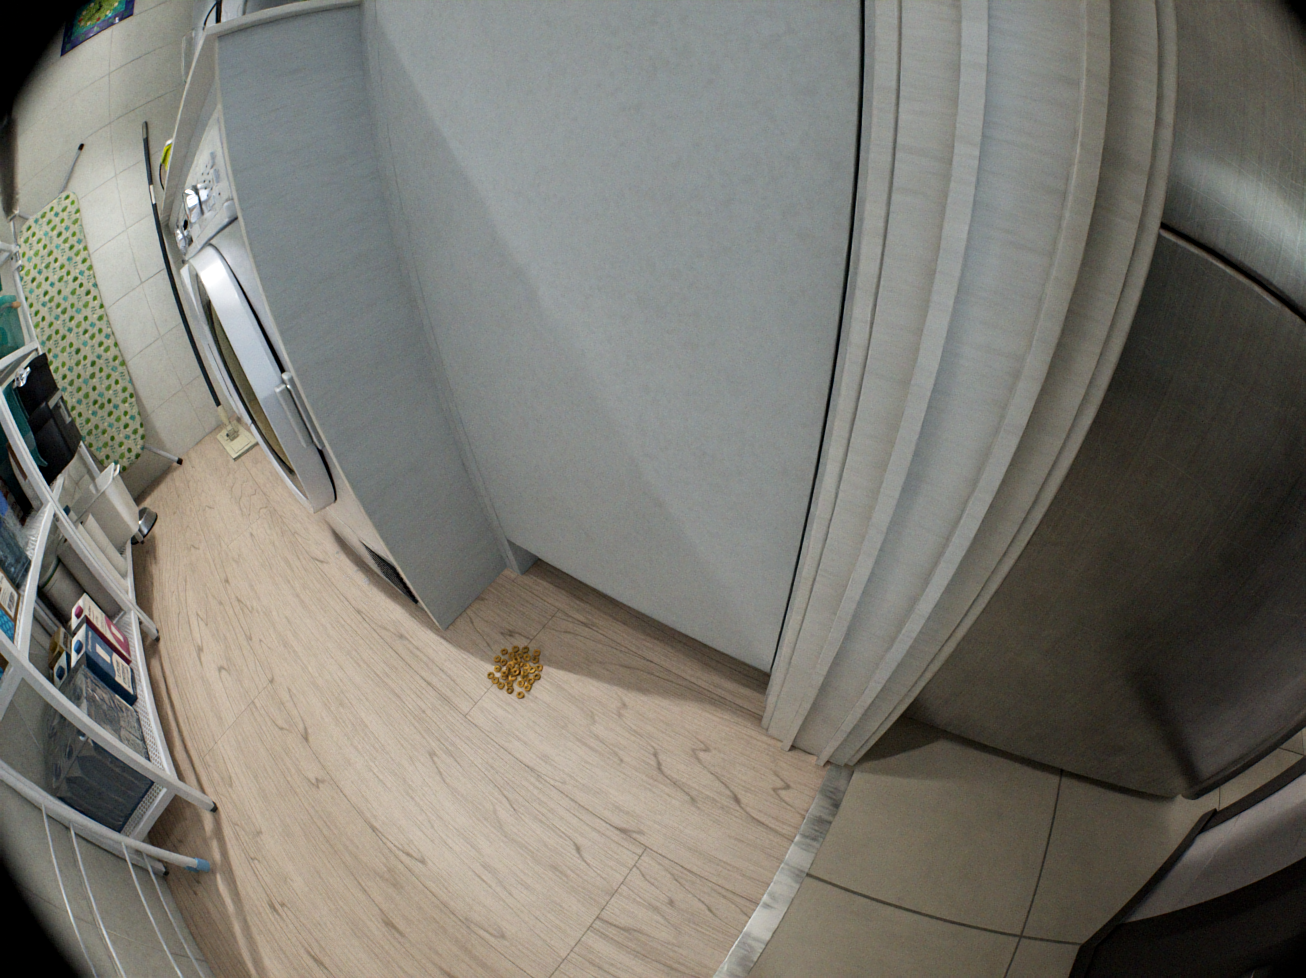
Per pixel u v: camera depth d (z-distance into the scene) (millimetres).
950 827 482
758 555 456
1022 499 236
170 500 1045
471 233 388
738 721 637
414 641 732
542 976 360
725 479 417
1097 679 367
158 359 1043
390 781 542
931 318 200
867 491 296
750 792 557
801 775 570
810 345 299
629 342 378
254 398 678
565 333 409
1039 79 110
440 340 524
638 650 730
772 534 428
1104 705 377
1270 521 177
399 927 377
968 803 502
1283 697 195
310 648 701
